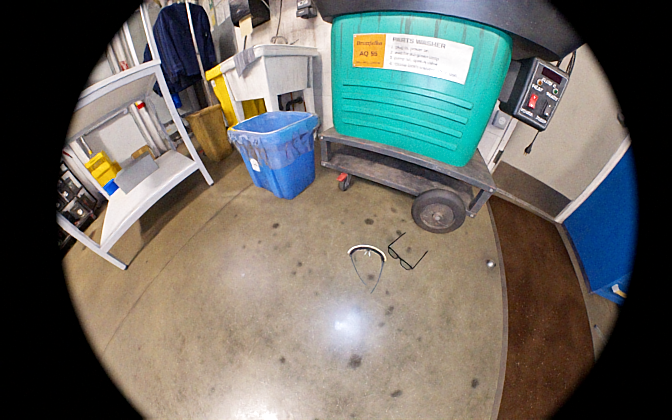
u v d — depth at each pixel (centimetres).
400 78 42.1
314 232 71.1
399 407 26.0
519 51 21.7
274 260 60.7
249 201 84.2
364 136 65.5
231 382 27.3
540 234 66.7
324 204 83.2
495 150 83.0
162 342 28.0
